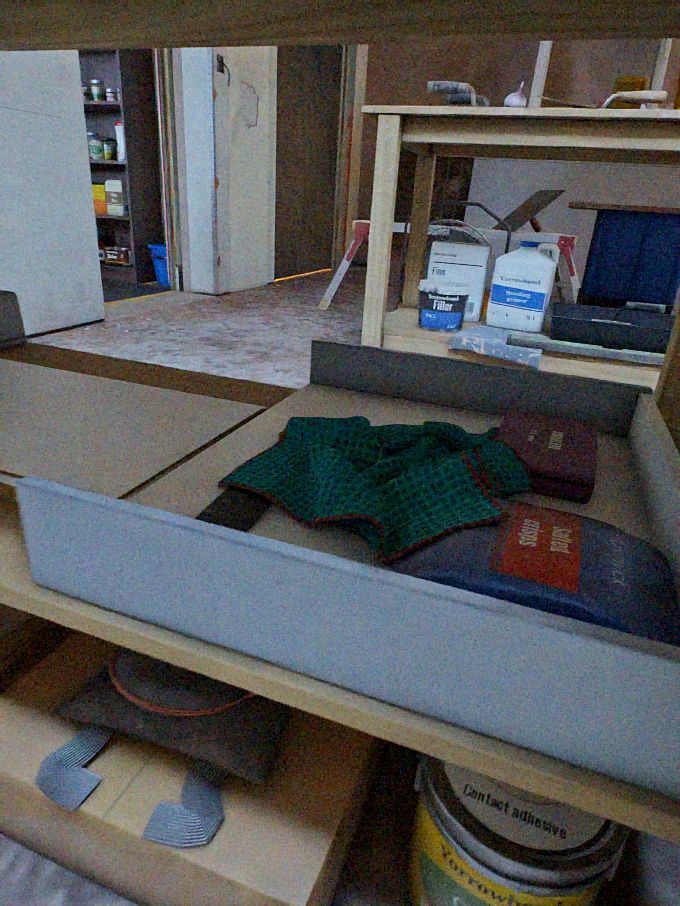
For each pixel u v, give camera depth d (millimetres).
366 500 441
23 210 2120
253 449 615
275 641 351
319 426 579
